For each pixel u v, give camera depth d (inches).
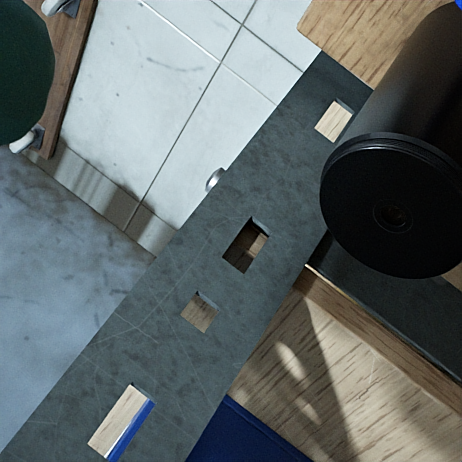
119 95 64.49
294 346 13.11
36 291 67.62
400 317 12.82
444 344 12.89
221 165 63.90
